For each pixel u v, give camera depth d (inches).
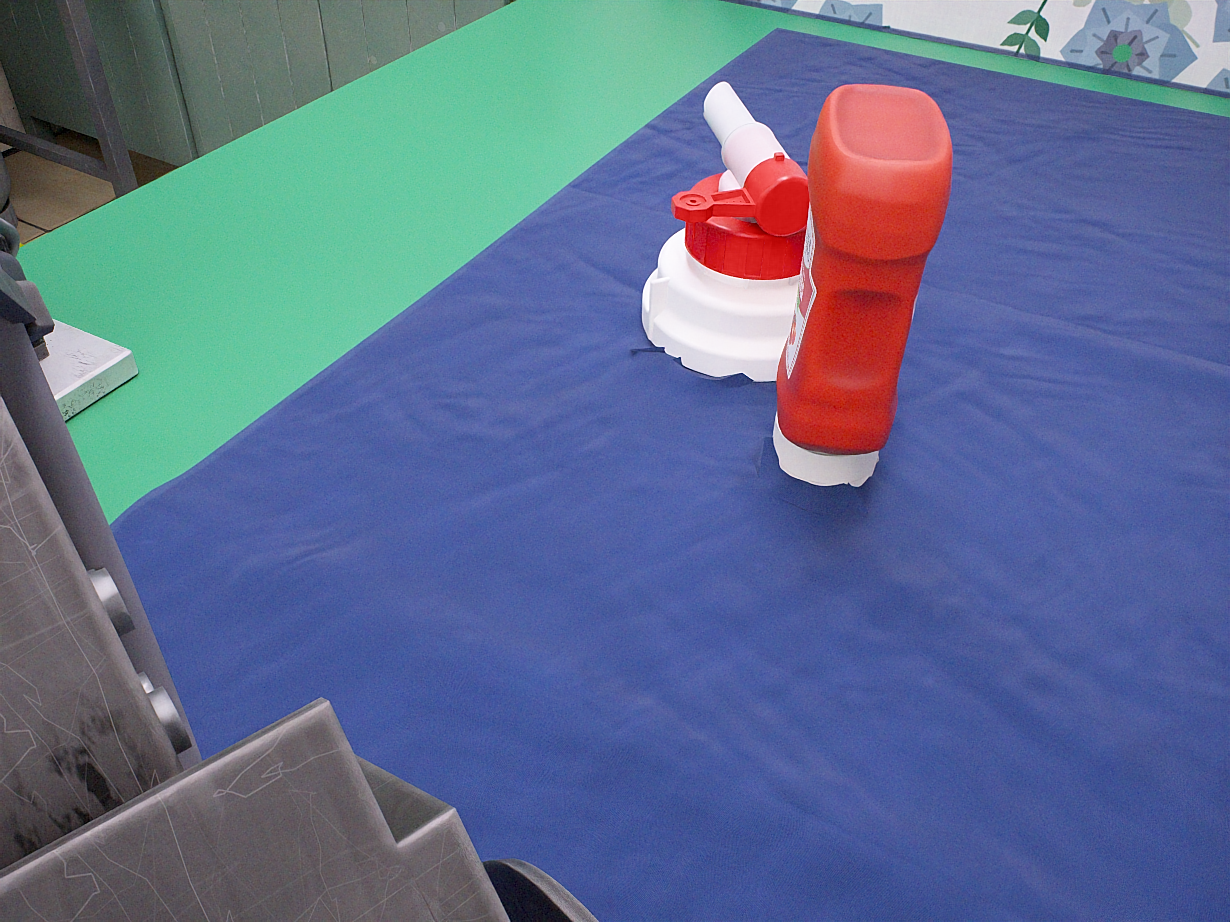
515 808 14.09
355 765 3.05
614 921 12.96
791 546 17.94
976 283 24.62
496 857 13.56
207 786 2.85
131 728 3.16
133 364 21.02
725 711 15.34
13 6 89.31
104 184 95.57
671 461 19.55
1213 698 15.71
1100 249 25.98
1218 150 30.60
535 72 34.05
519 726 14.91
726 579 17.33
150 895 2.76
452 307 23.35
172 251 24.99
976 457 19.83
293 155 29.05
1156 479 19.47
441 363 21.74
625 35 36.85
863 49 36.23
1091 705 15.57
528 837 13.78
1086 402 21.21
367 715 15.16
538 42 36.14
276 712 15.17
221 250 25.08
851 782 14.46
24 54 92.31
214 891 2.84
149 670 4.86
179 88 84.85
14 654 3.03
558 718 14.86
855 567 17.60
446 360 21.82
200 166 28.42
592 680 15.49
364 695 15.43
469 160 29.05
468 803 14.14
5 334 4.27
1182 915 13.16
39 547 3.09
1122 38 34.24
